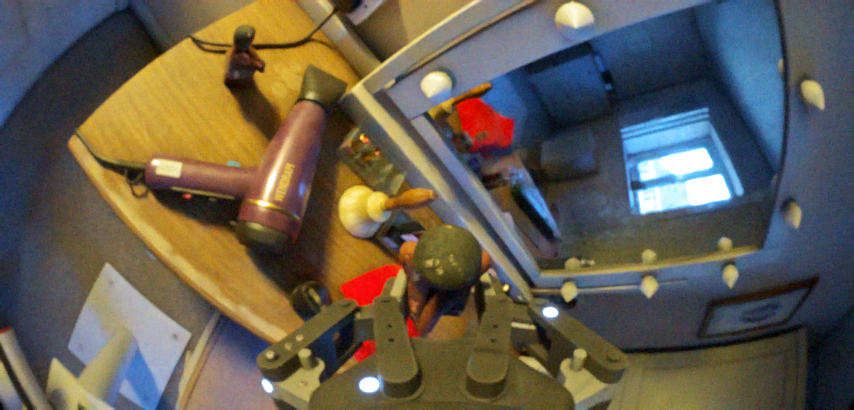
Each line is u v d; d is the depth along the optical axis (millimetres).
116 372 302
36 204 289
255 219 269
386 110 456
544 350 113
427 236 112
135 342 520
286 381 80
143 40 640
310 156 331
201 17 540
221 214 297
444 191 525
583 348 85
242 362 484
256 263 319
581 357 81
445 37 318
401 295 139
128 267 582
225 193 273
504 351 84
